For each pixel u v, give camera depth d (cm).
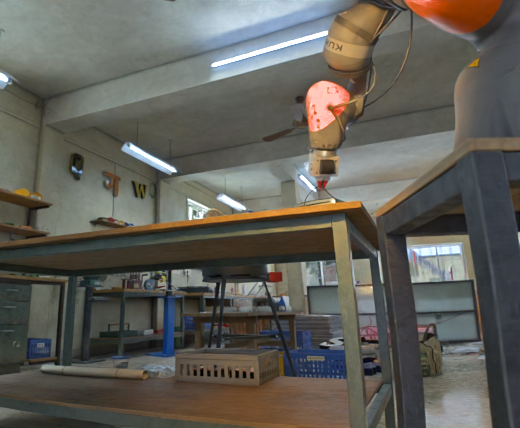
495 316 43.7
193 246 184.1
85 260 224.2
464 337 617.4
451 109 554.0
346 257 119.9
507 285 44.1
